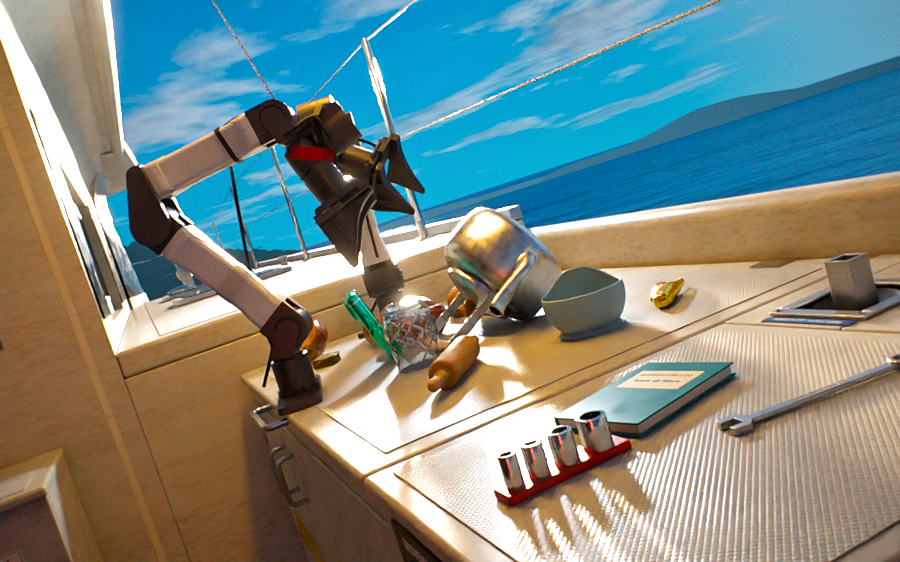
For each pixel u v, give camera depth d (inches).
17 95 63.84
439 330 55.06
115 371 66.69
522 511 23.53
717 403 27.39
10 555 51.70
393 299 68.92
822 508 18.65
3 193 63.53
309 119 47.31
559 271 51.05
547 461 24.84
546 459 24.81
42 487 52.07
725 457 22.96
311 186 48.35
